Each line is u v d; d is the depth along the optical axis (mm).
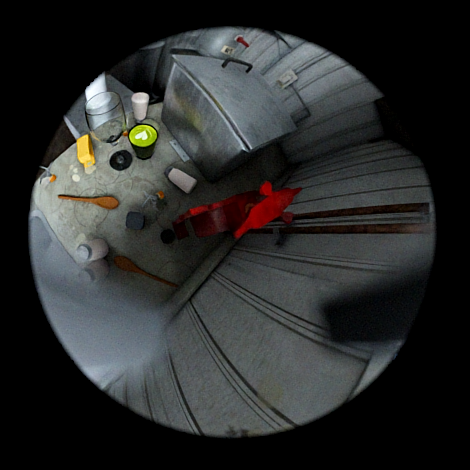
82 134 189
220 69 188
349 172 312
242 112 230
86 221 217
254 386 91
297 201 386
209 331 204
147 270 324
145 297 314
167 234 333
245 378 105
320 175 437
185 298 313
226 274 325
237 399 81
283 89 451
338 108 357
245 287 249
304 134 603
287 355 108
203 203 436
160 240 350
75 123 150
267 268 250
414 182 96
